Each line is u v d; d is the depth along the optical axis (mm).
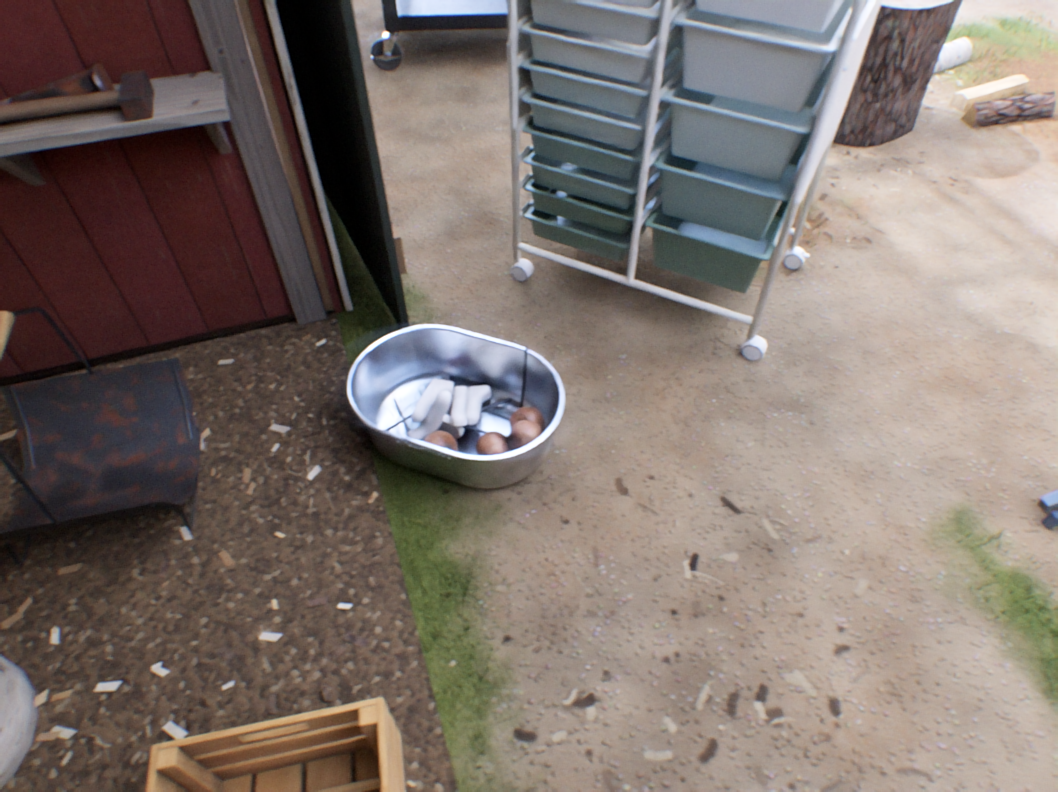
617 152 1487
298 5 1461
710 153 1403
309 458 1474
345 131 1463
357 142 1389
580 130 1500
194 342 1788
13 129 1142
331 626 1234
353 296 1814
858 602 1262
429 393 1478
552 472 1449
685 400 1579
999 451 1484
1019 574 1298
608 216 1612
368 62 2727
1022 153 2279
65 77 1197
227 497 1411
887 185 2155
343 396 1588
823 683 1168
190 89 1235
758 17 1200
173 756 911
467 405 1500
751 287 1837
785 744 1106
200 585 1285
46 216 1371
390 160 2252
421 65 2709
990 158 2259
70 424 1413
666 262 1636
